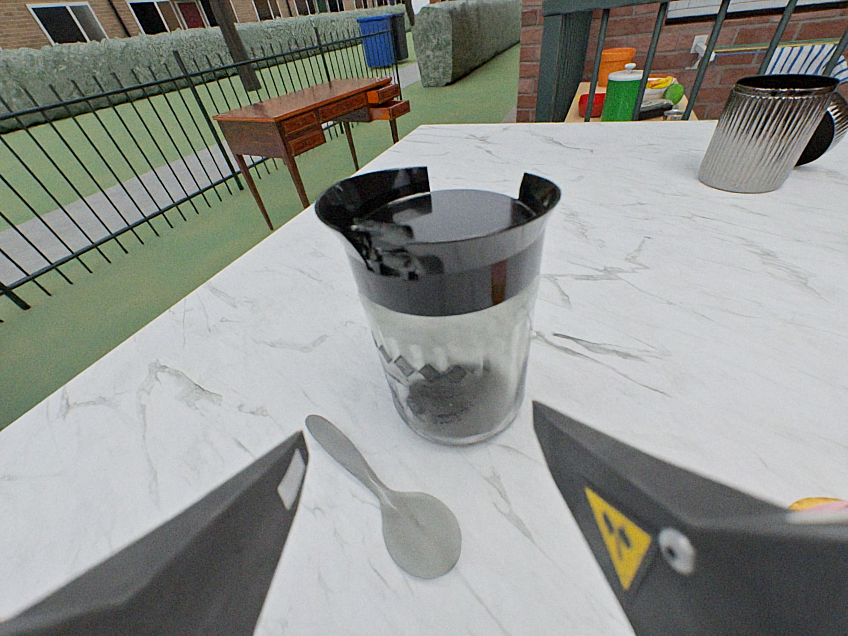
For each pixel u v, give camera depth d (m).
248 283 0.400
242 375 0.294
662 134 0.626
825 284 0.303
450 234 0.159
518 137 0.700
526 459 0.216
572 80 1.446
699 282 0.321
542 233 0.141
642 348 0.271
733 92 0.406
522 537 0.186
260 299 0.374
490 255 0.122
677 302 0.305
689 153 0.549
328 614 0.170
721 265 0.336
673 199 0.444
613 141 0.625
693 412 0.228
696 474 0.062
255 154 2.117
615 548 0.070
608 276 0.342
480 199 0.184
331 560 0.187
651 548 0.059
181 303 0.384
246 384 0.286
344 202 0.165
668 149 0.570
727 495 0.056
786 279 0.312
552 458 0.093
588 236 0.399
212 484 0.225
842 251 0.333
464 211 0.175
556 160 0.585
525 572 0.174
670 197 0.448
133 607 0.050
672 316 0.293
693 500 0.056
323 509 0.207
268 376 0.290
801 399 0.227
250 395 0.277
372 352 0.298
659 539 0.057
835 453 0.200
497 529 0.190
